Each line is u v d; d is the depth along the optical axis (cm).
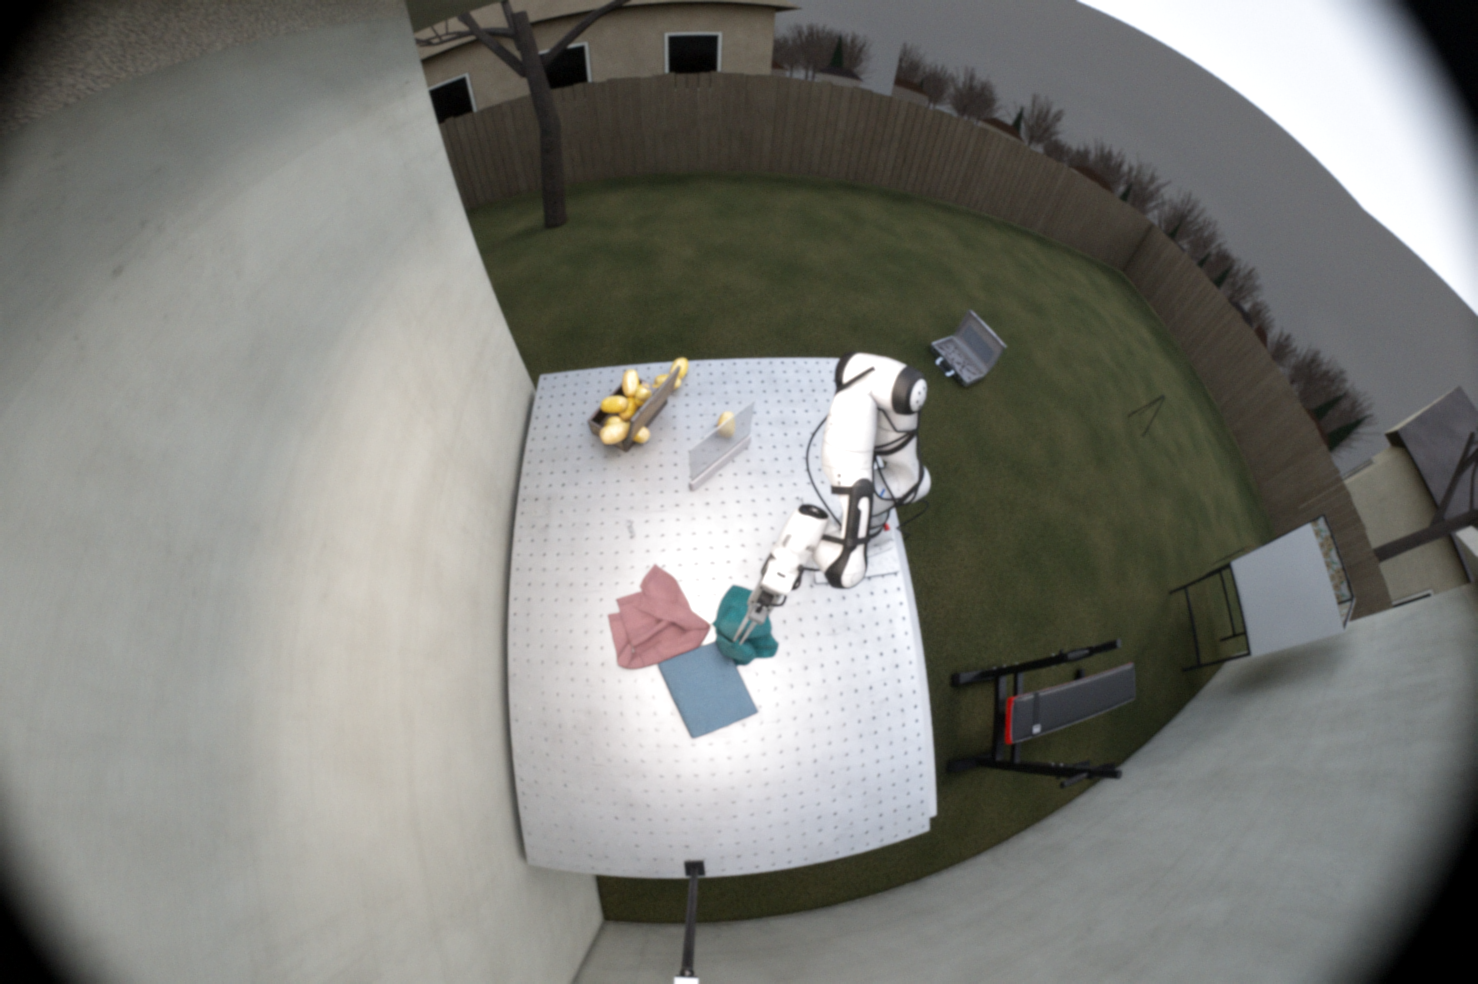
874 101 361.5
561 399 160.0
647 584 125.7
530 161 411.9
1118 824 87.3
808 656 117.7
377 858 33.4
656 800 94.6
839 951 86.1
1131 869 53.3
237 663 23.7
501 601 126.7
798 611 124.4
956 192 479.2
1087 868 72.1
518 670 111.2
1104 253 508.6
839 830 89.3
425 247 77.1
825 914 120.3
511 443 147.8
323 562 48.0
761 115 395.4
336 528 52.9
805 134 421.1
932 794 93.0
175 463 17.8
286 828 19.5
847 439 80.6
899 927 92.9
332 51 21.1
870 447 82.1
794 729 106.7
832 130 412.2
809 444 101.1
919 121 378.3
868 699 110.7
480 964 37.8
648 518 137.6
